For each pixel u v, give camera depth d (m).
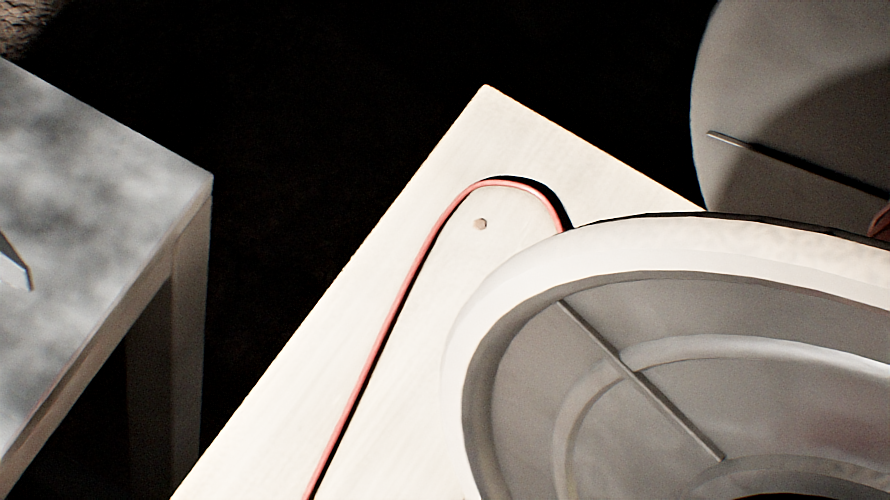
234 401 1.394
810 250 0.380
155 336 0.825
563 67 1.628
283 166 1.521
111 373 1.390
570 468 0.534
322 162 1.530
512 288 0.464
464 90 1.596
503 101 0.824
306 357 0.736
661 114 1.617
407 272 0.766
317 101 1.564
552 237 0.449
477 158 0.804
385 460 0.716
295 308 1.448
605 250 0.424
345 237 1.492
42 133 0.734
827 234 0.382
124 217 0.718
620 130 1.600
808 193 0.629
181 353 0.842
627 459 0.509
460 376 0.519
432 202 0.787
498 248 0.780
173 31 1.581
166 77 1.553
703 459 0.483
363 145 1.546
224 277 1.453
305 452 0.712
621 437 0.502
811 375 0.422
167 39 1.575
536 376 0.506
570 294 0.454
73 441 1.353
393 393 0.733
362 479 0.710
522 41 1.637
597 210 0.799
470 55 1.619
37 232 0.708
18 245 0.703
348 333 0.745
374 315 0.752
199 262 0.788
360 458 0.715
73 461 1.127
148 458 0.963
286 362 0.733
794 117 0.605
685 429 0.471
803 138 0.610
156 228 0.718
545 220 0.792
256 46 1.586
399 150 1.549
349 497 0.705
